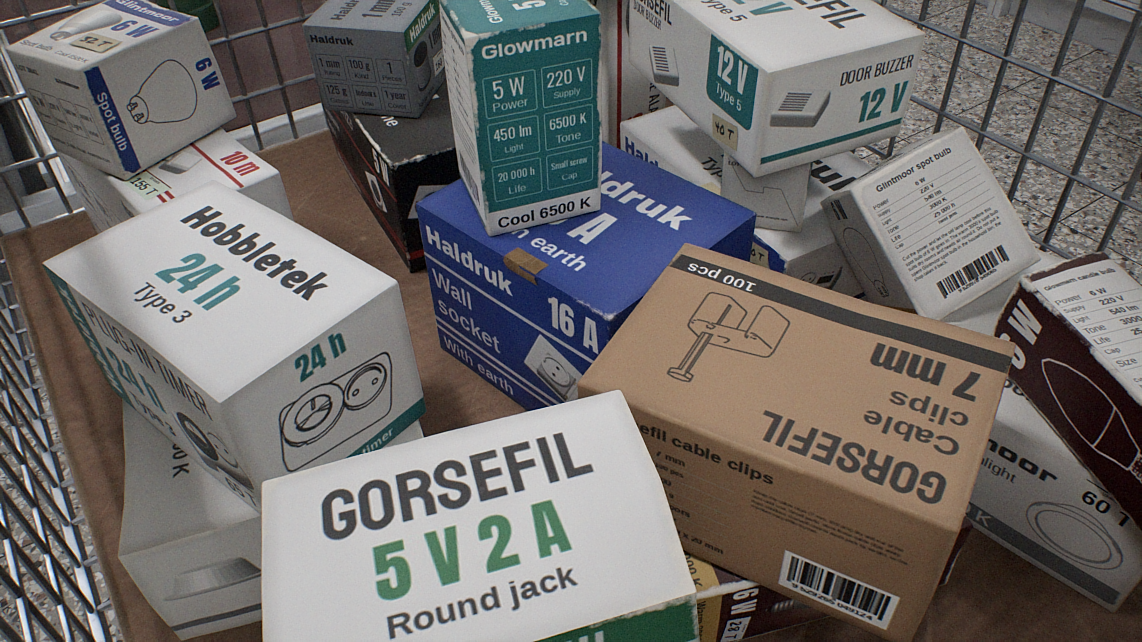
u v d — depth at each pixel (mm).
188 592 315
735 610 309
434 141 464
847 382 277
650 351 290
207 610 325
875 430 262
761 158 374
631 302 338
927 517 239
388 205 481
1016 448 324
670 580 189
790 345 290
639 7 434
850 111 378
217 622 331
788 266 407
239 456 273
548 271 352
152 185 395
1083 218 1343
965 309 369
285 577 189
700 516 289
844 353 287
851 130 386
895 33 369
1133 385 279
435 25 492
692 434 266
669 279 317
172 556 301
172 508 307
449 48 342
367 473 210
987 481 342
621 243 362
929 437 259
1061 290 314
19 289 494
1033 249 360
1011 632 326
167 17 400
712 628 313
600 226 371
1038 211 1360
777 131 368
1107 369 287
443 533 198
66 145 406
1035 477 324
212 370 264
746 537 283
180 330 279
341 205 546
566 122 343
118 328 286
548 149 348
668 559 192
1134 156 1466
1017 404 330
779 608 314
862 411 268
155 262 304
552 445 215
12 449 345
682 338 294
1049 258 392
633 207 380
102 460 400
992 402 268
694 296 309
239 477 289
